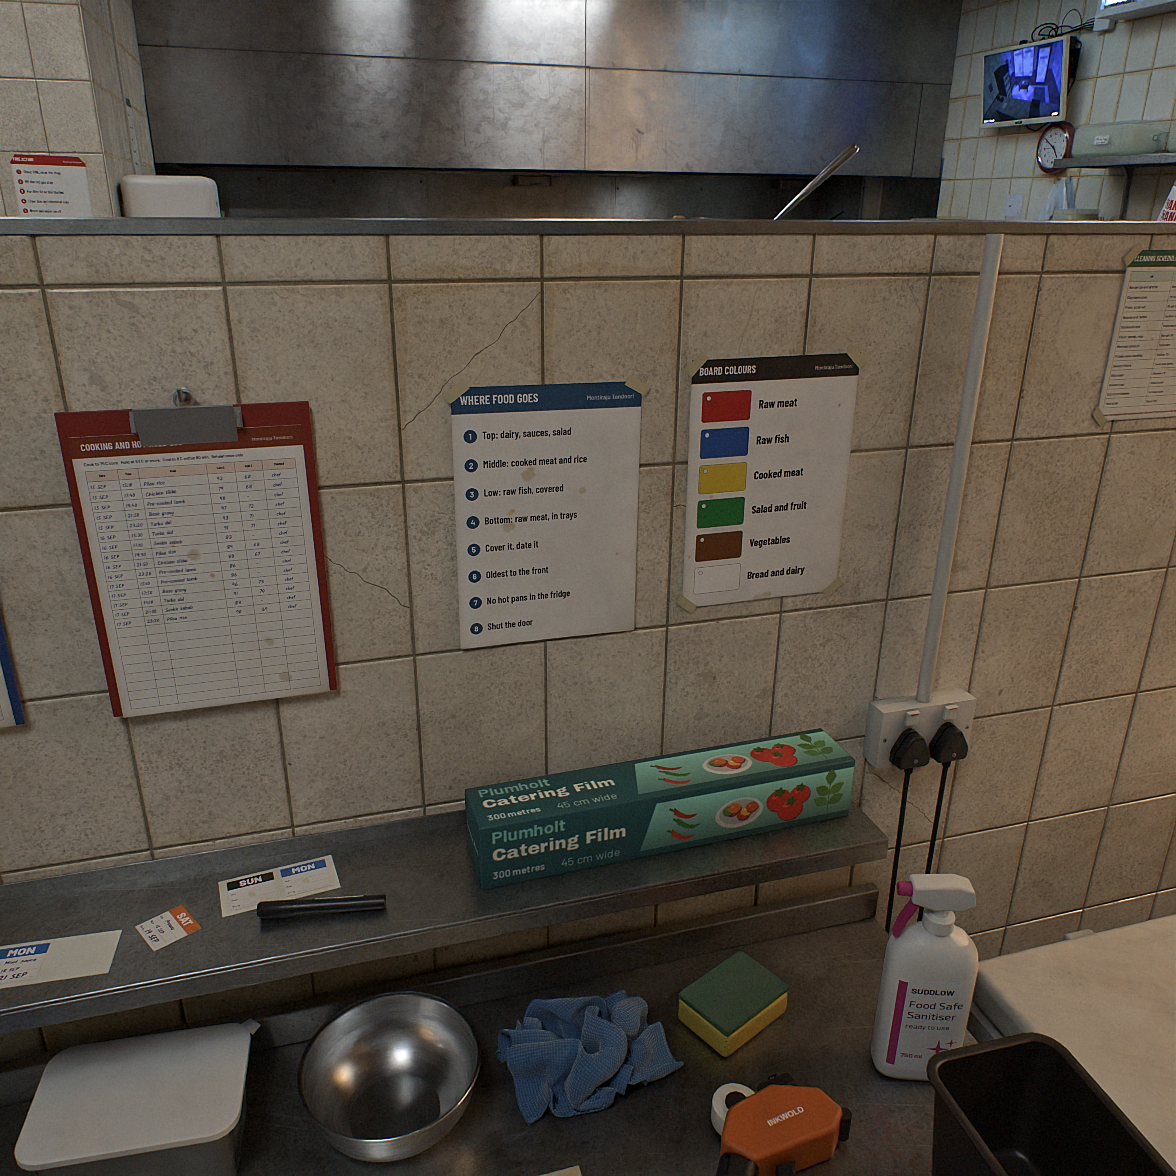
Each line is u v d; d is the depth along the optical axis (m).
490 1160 1.048
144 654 0.992
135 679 0.999
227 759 1.074
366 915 1.036
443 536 1.053
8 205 3.010
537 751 1.187
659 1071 1.133
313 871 1.101
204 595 0.989
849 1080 1.148
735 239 1.027
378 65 4.417
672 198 6.170
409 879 1.092
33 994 0.930
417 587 1.065
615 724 1.206
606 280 1.005
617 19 4.627
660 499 1.112
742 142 5.013
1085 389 1.228
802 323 1.084
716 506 1.134
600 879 1.094
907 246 1.087
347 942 0.999
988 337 1.159
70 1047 1.052
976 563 1.279
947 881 1.067
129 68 3.812
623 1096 1.125
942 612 1.257
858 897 1.385
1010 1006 1.272
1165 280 1.201
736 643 1.214
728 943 1.343
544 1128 1.085
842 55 4.994
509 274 0.973
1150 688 1.462
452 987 1.231
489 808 1.080
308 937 1.005
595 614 1.138
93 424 0.905
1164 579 1.391
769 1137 1.021
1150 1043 1.215
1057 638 1.370
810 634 1.243
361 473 1.002
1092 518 1.311
